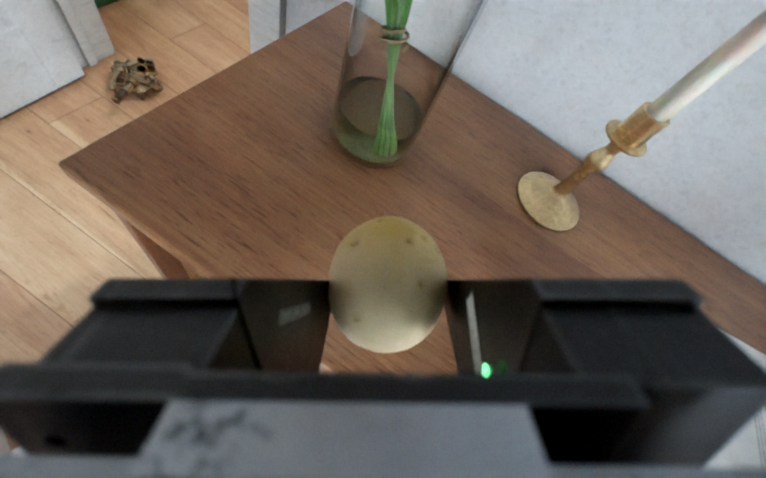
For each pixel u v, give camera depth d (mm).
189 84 1391
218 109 378
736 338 434
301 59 450
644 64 407
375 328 122
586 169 389
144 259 1049
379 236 126
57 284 959
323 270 327
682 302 54
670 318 53
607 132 348
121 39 1400
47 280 957
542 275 396
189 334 52
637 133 332
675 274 457
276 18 620
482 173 445
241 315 58
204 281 60
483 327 88
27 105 1169
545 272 399
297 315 93
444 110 481
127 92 1214
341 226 354
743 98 382
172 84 1368
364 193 380
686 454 52
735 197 451
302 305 97
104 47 1314
